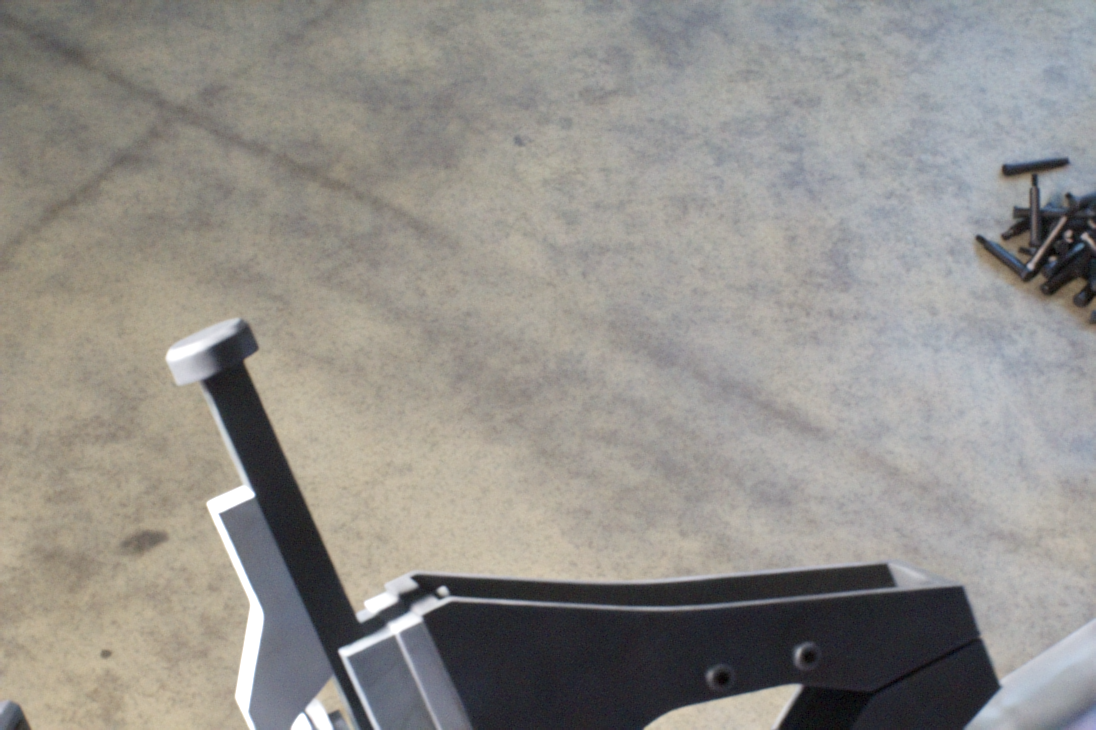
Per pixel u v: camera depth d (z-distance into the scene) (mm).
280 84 2287
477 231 2143
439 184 2188
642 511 1908
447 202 2170
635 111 2275
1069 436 1984
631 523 1898
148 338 2030
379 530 1884
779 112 2282
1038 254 2122
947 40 2378
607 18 2381
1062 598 1856
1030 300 2104
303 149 2218
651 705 377
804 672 383
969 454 1966
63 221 2134
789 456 1957
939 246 2151
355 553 1866
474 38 2350
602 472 1937
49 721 1736
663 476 1936
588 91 2295
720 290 2098
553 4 2395
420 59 2322
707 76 2319
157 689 1762
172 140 2221
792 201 2189
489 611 369
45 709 1744
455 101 2277
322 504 1901
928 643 388
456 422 1972
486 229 2145
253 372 2005
